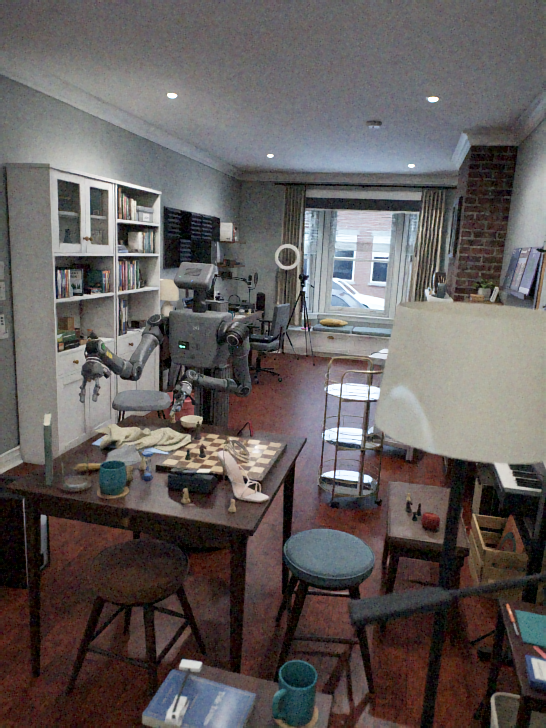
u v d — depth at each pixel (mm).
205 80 3588
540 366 758
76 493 1753
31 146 3643
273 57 3093
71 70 3518
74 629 2208
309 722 1175
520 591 2496
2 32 2919
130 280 4513
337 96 3804
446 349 775
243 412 5225
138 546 1997
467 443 769
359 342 7993
